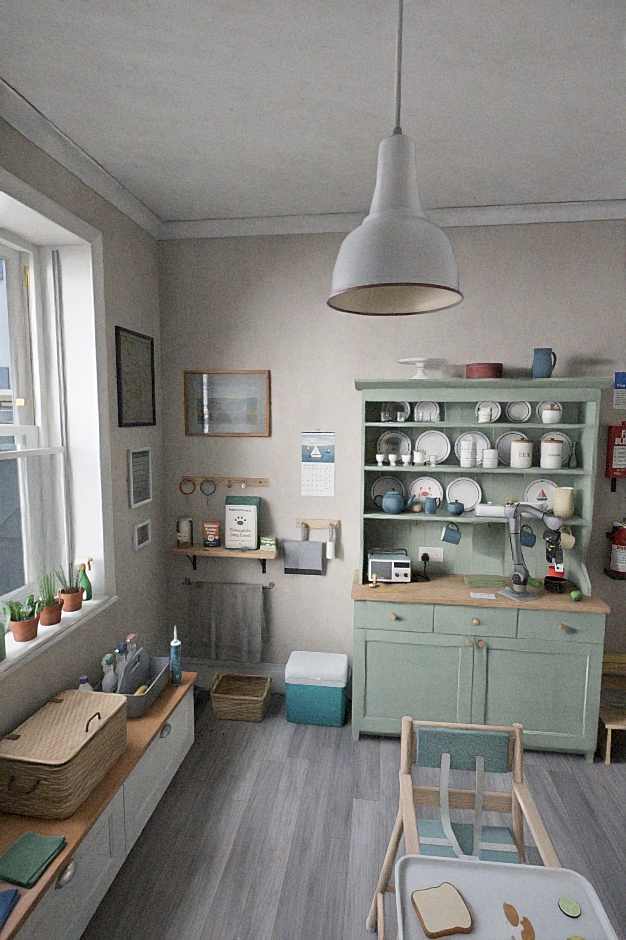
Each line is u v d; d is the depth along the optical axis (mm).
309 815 2312
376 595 2701
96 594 2607
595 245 2800
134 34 1542
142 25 1506
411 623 2706
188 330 3169
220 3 1424
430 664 2723
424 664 2727
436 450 2990
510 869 1220
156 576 3219
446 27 1507
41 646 2093
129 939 1762
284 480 3187
